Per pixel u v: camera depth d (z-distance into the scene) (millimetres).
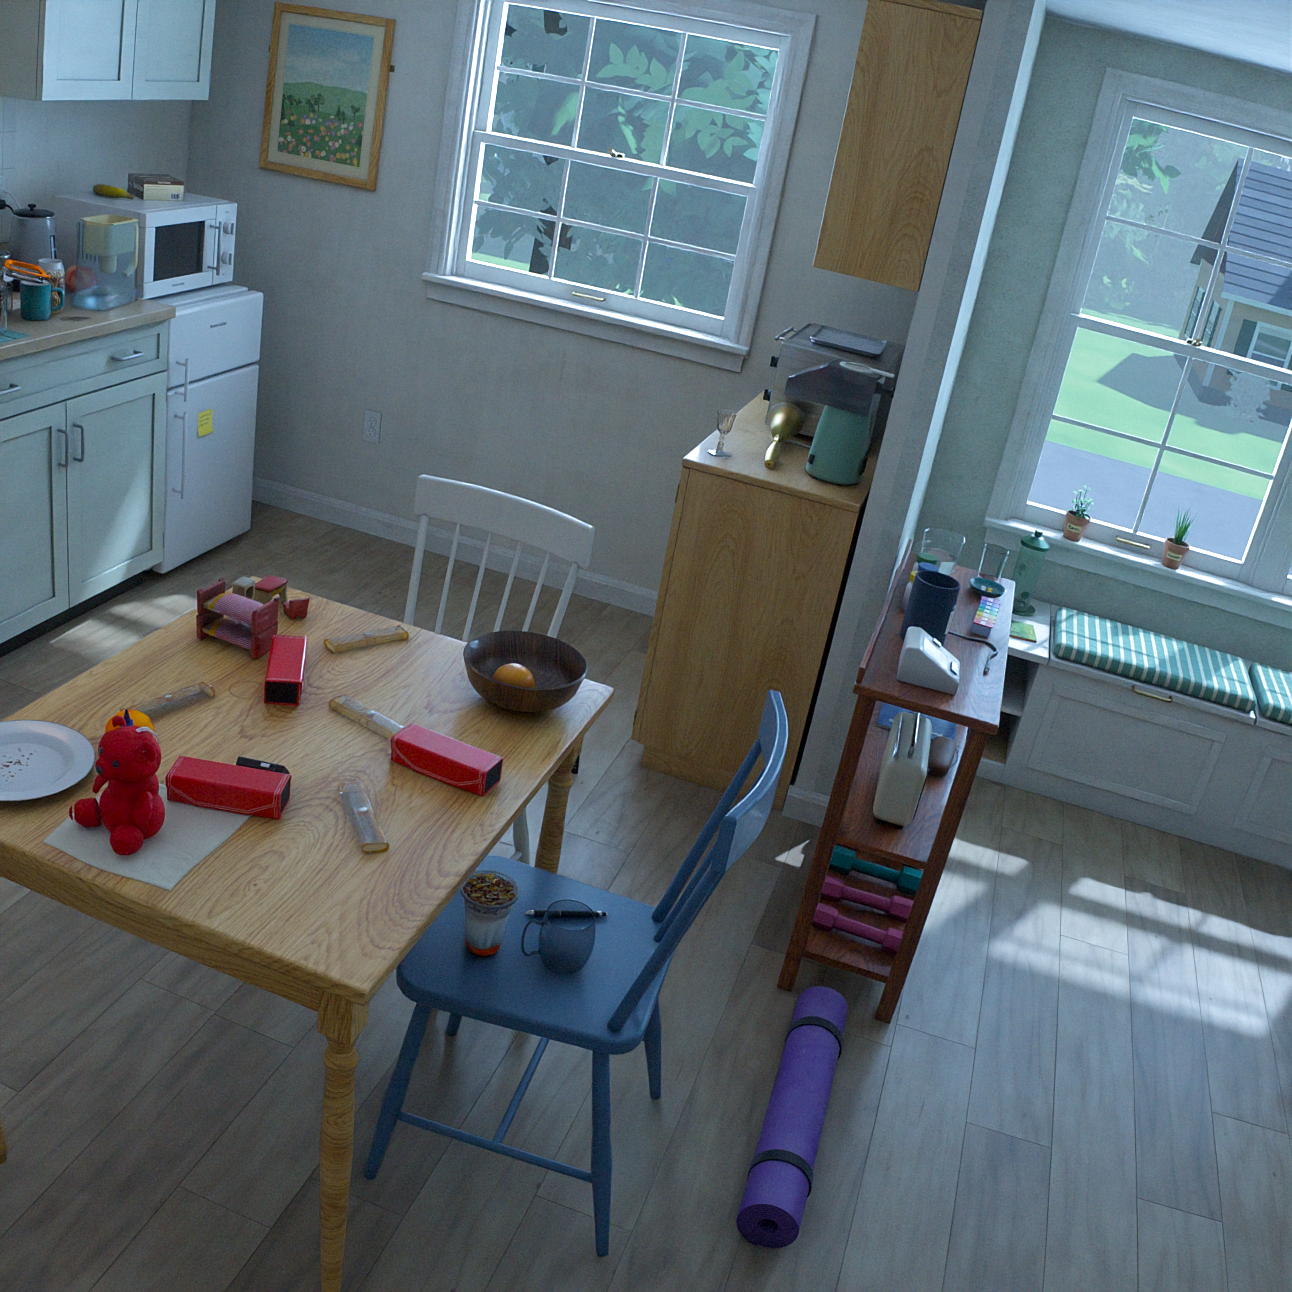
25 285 3082
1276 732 3432
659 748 3418
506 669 2045
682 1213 2114
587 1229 2048
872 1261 2081
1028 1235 2182
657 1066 2306
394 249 4178
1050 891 3246
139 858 1554
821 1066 2362
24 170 3541
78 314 3254
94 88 3287
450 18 3836
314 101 4049
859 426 3070
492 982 1915
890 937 2682
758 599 3177
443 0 3820
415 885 1619
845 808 2520
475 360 4241
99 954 2405
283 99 4077
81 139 3732
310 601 2308
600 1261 1993
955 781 2414
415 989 1874
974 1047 2640
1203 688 3452
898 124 2672
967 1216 2205
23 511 3166
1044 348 3684
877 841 2541
